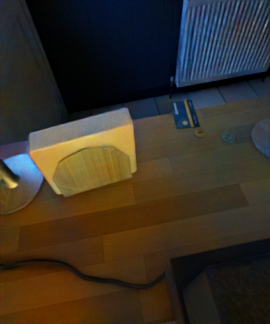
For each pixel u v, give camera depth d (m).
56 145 0.313
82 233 0.370
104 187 0.415
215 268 0.126
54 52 1.504
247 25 1.478
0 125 0.786
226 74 1.756
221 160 0.425
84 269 0.338
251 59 1.691
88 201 0.402
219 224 0.357
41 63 1.365
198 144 0.452
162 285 0.316
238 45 1.576
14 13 1.061
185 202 0.384
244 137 0.451
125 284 0.314
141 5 1.366
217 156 0.431
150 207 0.385
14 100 0.919
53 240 0.367
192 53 1.567
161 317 0.295
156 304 0.304
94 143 0.332
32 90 1.147
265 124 0.456
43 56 1.399
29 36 1.222
